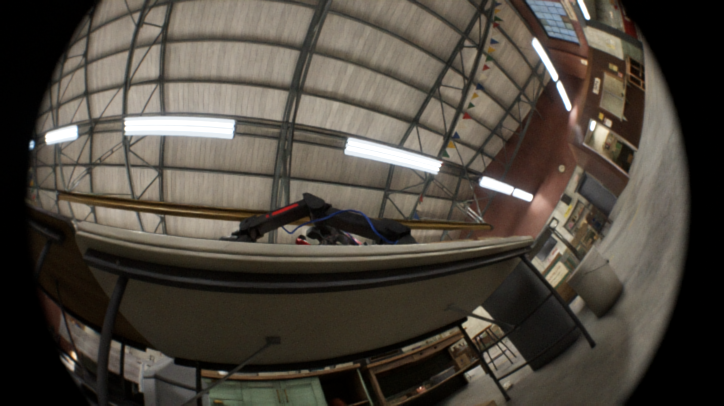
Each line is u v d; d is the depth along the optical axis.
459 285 0.716
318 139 6.997
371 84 5.839
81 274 0.167
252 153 6.265
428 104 6.763
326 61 4.975
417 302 0.654
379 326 0.679
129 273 0.203
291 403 1.249
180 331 0.382
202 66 3.865
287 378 1.462
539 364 0.712
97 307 0.234
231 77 4.494
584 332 0.391
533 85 5.790
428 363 2.484
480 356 0.887
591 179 4.897
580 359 0.340
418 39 4.803
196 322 0.376
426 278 0.487
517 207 8.489
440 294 0.691
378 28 4.313
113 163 3.790
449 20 4.276
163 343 0.400
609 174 2.953
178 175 5.341
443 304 0.786
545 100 6.543
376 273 0.438
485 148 9.149
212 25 3.072
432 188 9.722
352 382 1.828
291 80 5.169
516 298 1.033
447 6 3.878
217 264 0.303
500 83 6.266
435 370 2.383
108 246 0.187
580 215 5.312
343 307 0.505
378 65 5.366
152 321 0.327
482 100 6.882
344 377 2.014
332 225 0.686
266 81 4.964
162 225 5.293
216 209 2.179
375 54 5.067
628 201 1.280
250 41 3.793
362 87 5.866
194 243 0.291
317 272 0.391
